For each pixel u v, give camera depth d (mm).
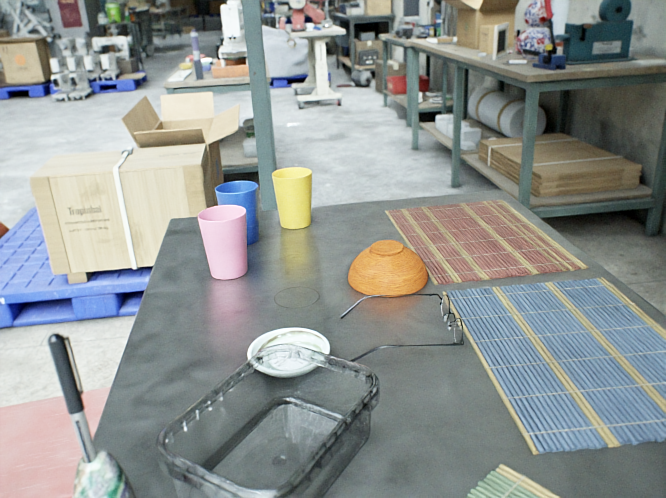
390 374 688
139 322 827
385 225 1116
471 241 1019
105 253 2273
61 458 1000
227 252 914
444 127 4044
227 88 3424
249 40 1709
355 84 7521
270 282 921
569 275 893
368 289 863
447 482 535
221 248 910
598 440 572
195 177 2199
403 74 6711
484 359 701
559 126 3570
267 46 7538
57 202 2176
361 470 553
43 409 1123
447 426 602
